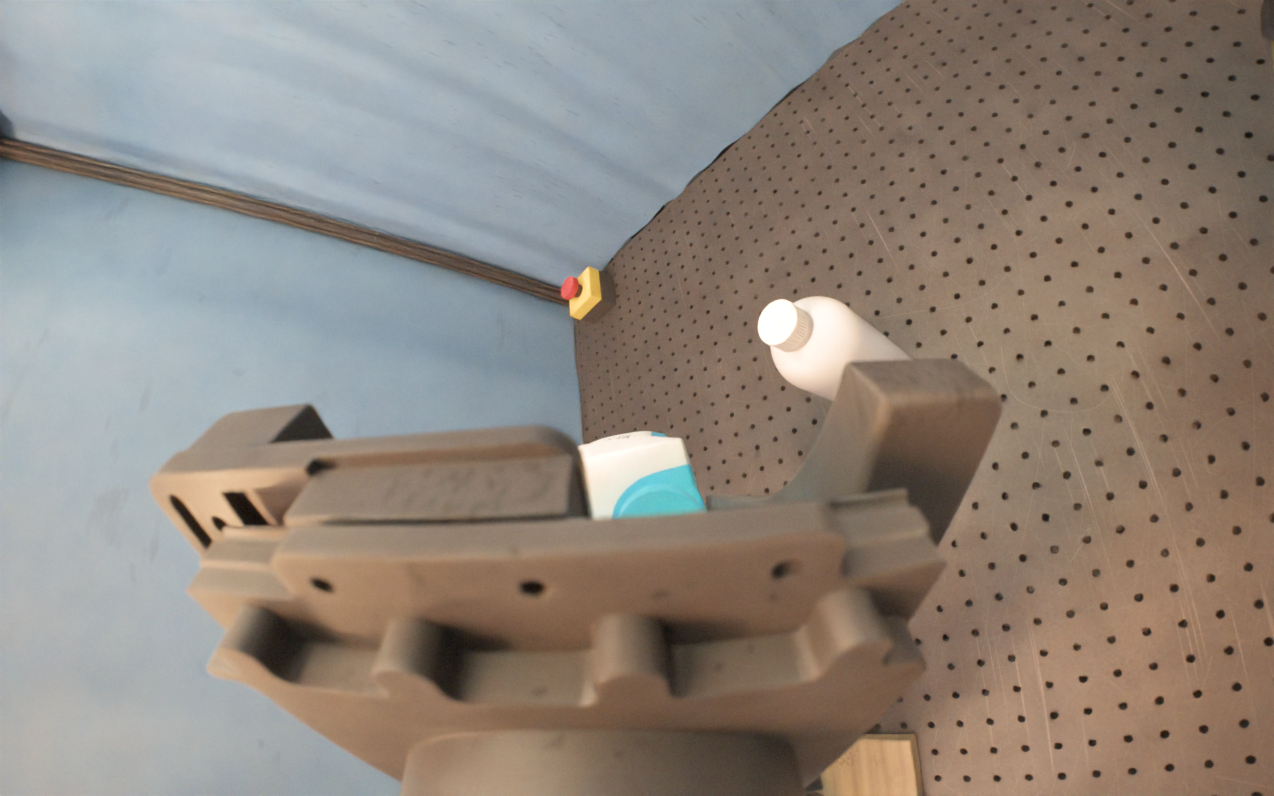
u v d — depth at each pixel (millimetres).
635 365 700
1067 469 259
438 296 706
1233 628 150
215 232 479
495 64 446
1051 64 264
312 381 527
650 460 154
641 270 728
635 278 738
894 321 389
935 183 362
